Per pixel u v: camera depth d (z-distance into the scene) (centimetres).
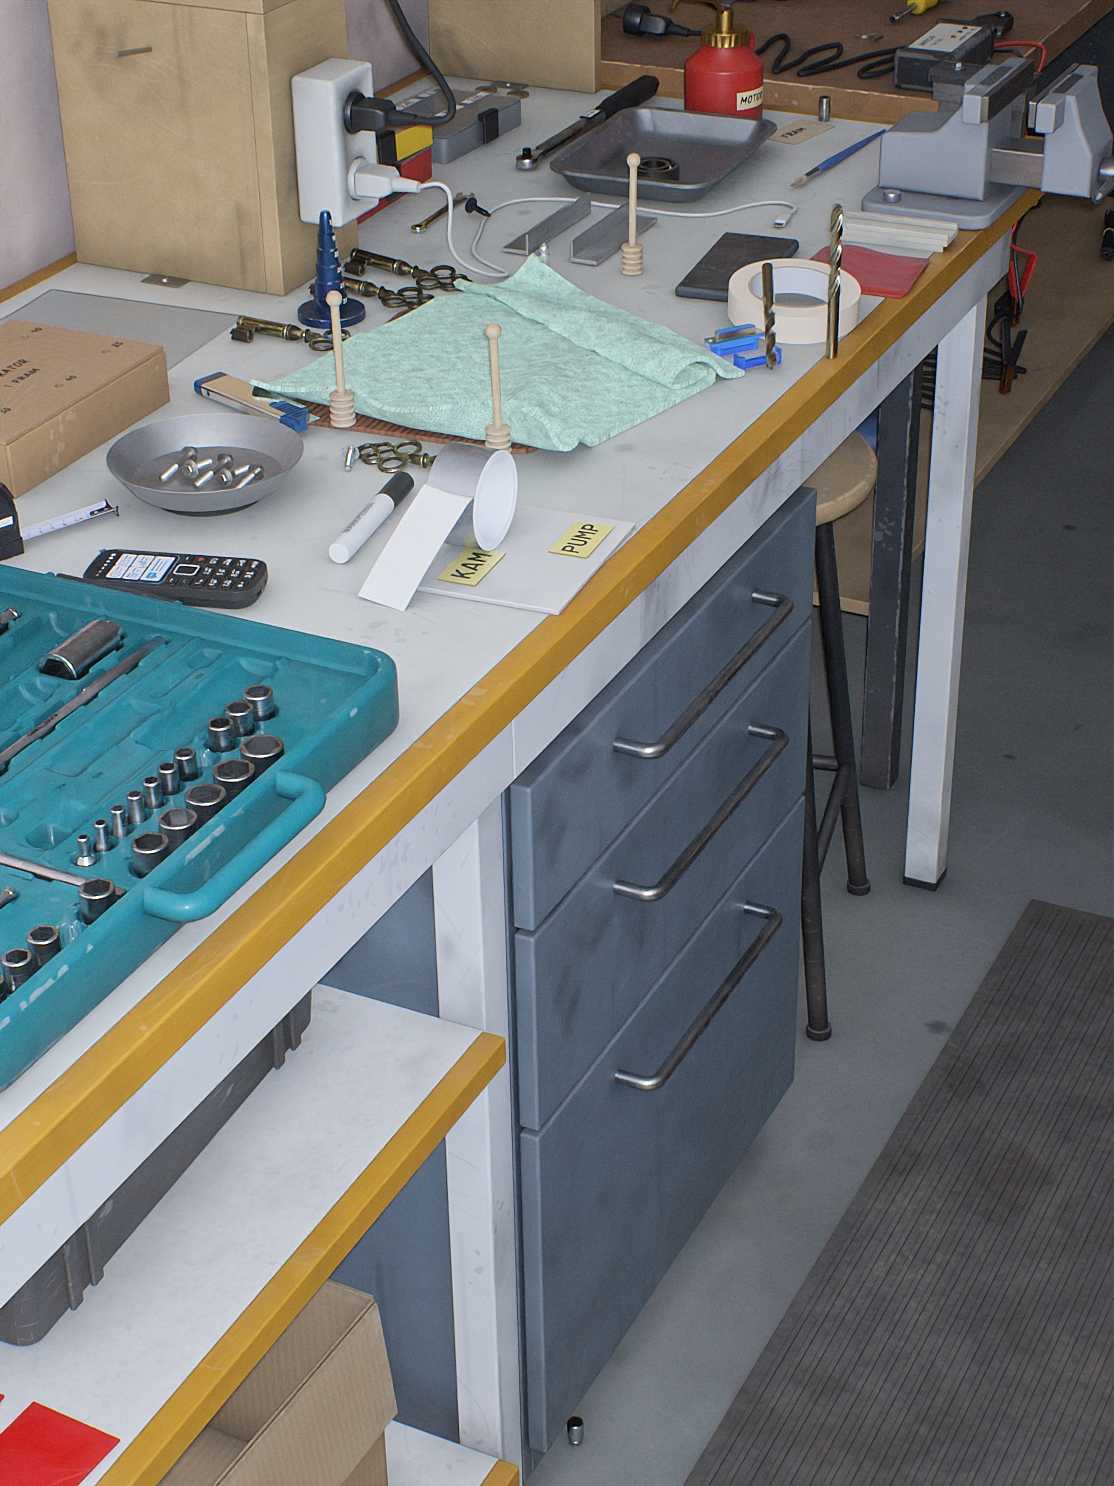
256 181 226.2
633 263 233.4
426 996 199.8
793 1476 227.1
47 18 231.6
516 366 213.3
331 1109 185.0
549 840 191.1
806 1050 281.4
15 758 154.3
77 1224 141.8
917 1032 283.9
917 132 245.9
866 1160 265.1
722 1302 247.2
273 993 156.8
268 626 165.6
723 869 228.7
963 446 278.8
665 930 218.4
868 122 273.6
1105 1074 276.3
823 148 266.0
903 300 227.5
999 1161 263.9
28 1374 162.3
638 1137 223.5
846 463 266.1
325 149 225.2
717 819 213.2
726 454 199.2
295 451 194.3
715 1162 245.1
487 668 169.8
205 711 161.0
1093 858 313.8
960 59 282.4
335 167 225.7
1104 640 362.5
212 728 154.6
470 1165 200.6
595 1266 220.5
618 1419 234.1
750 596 219.7
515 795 186.6
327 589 180.2
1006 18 302.9
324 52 228.1
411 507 180.3
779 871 243.7
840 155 261.5
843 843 317.7
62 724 157.9
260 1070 186.8
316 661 164.4
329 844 151.4
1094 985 290.3
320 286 223.7
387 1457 215.7
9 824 148.2
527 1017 196.4
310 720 158.1
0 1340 164.6
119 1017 136.8
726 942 233.9
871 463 266.1
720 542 210.3
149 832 144.2
